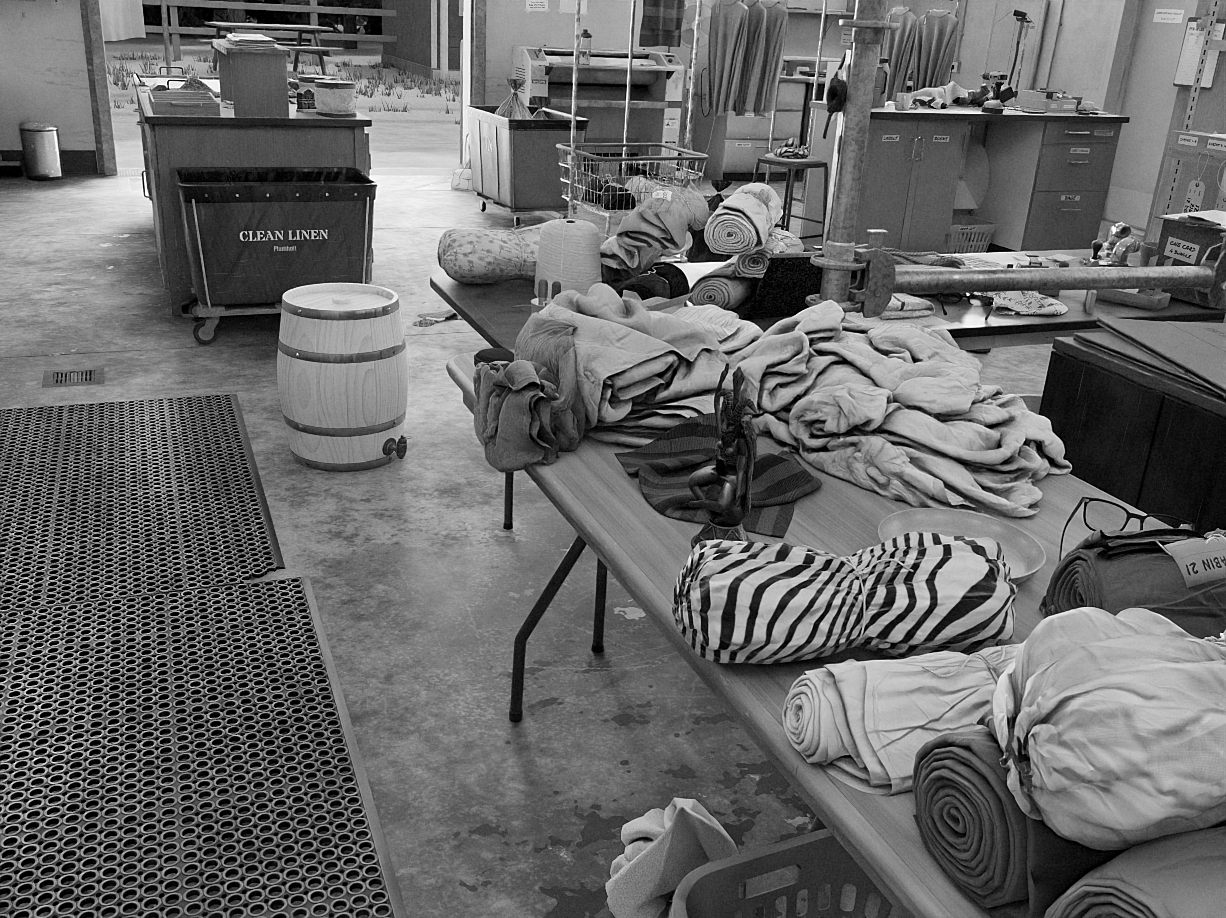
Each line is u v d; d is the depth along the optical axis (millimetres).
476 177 7778
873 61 2233
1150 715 738
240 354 4638
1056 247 7164
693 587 1183
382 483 3513
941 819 914
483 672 2567
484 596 2890
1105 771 737
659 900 1886
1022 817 851
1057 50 9079
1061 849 848
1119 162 8812
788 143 6486
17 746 2218
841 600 1161
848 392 1685
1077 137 6909
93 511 3199
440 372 4561
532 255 2813
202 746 2266
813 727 1037
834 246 2366
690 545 1469
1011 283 2515
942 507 1603
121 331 4845
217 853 1976
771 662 1177
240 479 3454
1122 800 744
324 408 3471
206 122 4850
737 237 2616
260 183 4971
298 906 1873
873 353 1938
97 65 8234
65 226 6748
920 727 1030
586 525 1526
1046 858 846
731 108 7869
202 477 3454
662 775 2260
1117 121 6946
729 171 9914
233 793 2127
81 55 8263
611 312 1866
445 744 2315
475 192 7833
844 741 1029
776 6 7778
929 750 943
